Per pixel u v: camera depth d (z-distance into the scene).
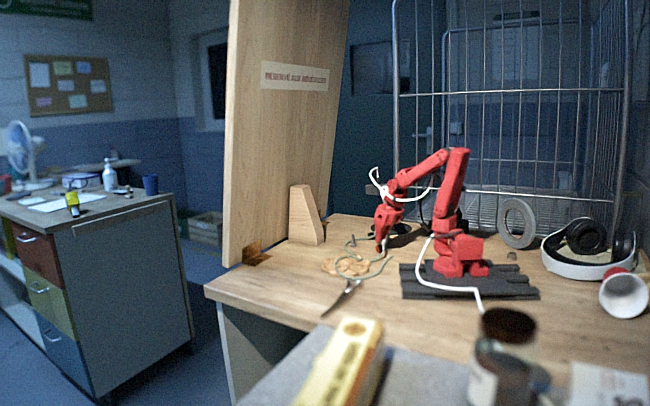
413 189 2.717
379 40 2.619
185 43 3.671
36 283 1.462
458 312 0.625
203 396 1.585
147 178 1.663
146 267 1.625
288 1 0.797
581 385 0.358
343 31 1.034
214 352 1.907
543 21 1.443
